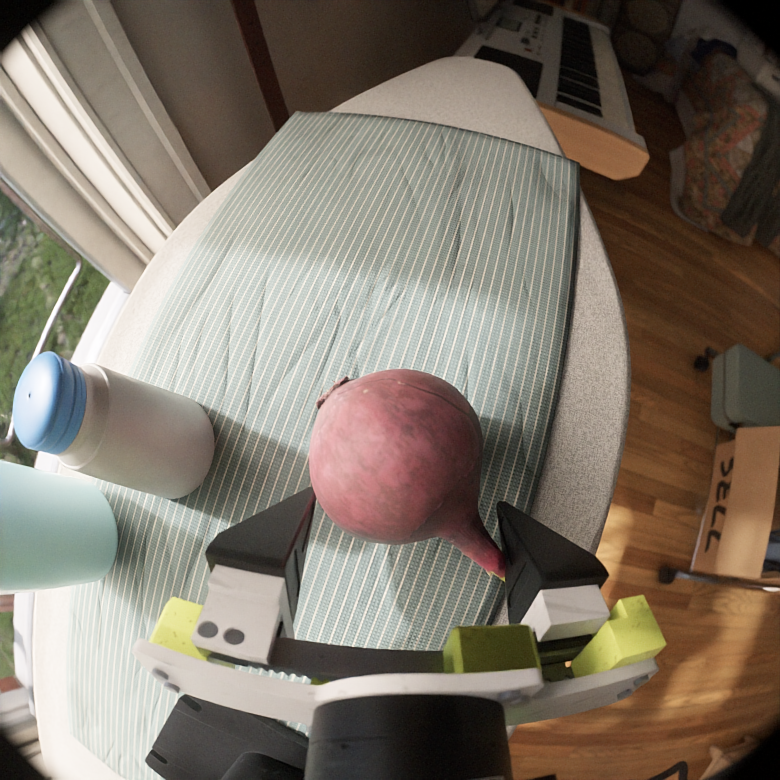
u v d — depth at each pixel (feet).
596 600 0.318
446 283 0.714
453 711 0.208
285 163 0.847
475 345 0.676
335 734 0.200
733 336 3.625
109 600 0.566
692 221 4.167
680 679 2.499
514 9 2.019
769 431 2.077
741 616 2.591
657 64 4.504
